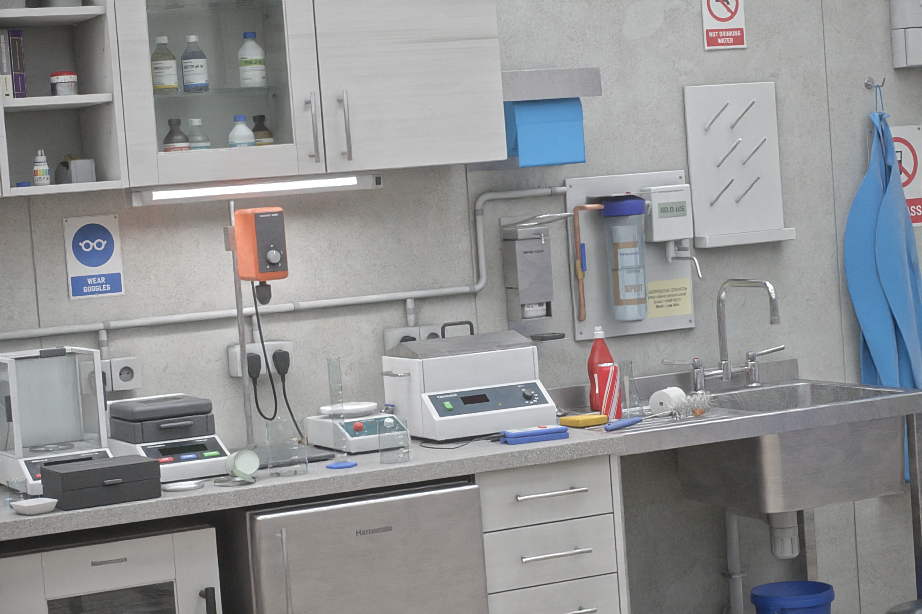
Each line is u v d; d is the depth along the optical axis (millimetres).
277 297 5464
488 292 5729
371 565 4804
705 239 5949
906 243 6242
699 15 6001
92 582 4633
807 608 5720
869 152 6264
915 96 6337
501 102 5372
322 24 5155
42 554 4583
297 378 5493
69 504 4521
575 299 5830
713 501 5688
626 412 5674
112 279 5269
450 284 5679
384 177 5588
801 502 5498
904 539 6355
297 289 5488
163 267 5330
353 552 4784
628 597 5247
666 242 5912
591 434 5150
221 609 4764
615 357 5906
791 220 6152
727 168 6036
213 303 5389
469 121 5334
